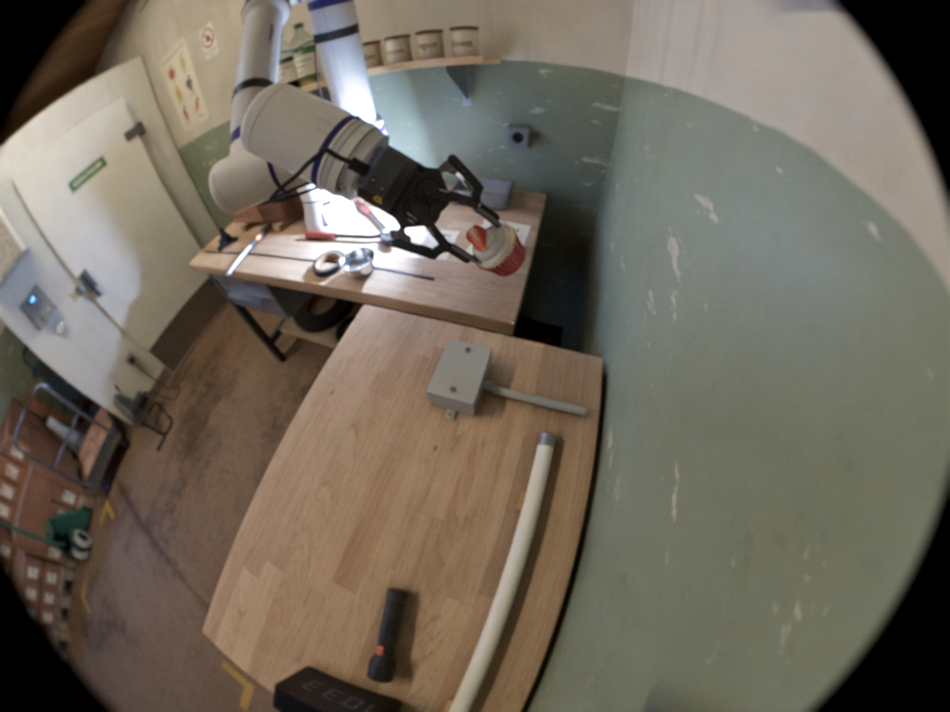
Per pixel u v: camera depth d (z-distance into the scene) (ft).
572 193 3.205
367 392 1.710
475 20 1.830
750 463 0.393
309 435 1.548
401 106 2.869
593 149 2.664
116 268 3.284
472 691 0.688
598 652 0.569
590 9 1.416
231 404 4.851
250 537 1.161
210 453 4.199
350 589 1.049
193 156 4.045
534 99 2.429
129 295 3.755
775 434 0.344
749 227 0.499
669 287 1.028
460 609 1.000
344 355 1.882
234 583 0.979
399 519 1.273
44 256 1.531
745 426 0.445
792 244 0.341
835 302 0.229
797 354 0.323
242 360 5.512
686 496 0.587
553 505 1.276
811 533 0.174
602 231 2.797
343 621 0.942
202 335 6.098
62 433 2.980
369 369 1.807
